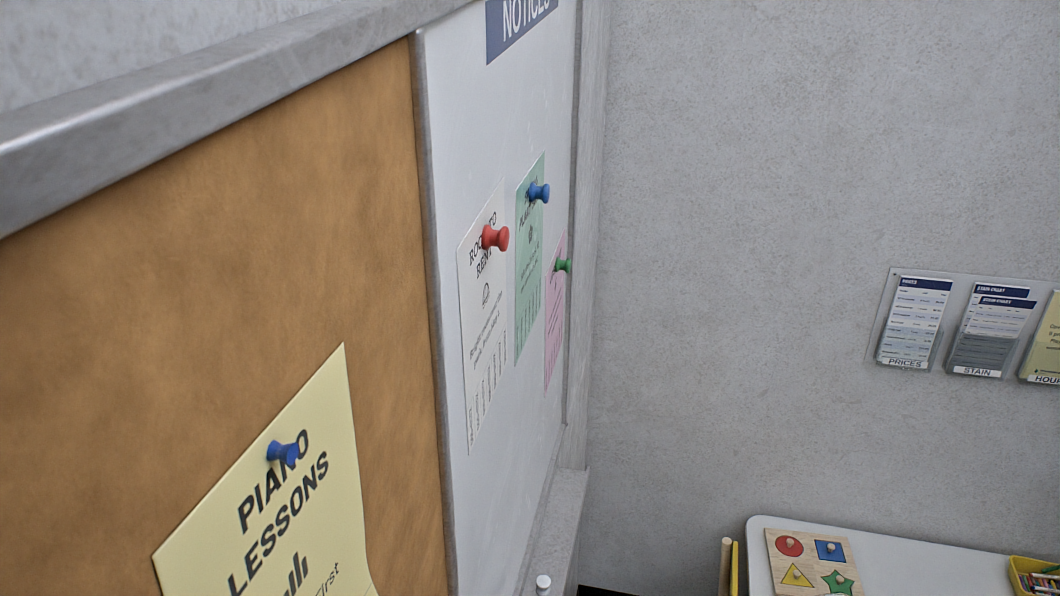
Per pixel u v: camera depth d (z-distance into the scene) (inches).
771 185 60.13
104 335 8.15
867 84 54.94
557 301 41.32
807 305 64.58
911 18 52.28
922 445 68.92
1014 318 59.25
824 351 66.39
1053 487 68.08
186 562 10.05
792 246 62.26
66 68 7.95
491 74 22.55
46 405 7.50
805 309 64.80
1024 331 61.36
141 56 8.99
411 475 19.26
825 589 67.62
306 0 12.57
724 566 72.73
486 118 22.55
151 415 9.05
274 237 11.35
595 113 53.51
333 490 14.42
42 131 6.76
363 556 16.53
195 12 9.86
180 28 9.61
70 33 7.95
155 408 9.11
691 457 75.54
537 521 42.10
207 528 10.44
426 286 18.73
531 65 27.98
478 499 27.39
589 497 81.34
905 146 56.48
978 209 57.58
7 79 7.29
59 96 7.67
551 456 46.57
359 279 14.63
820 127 57.13
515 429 33.22
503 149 25.11
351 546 15.68
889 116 55.69
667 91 58.30
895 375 66.02
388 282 16.16
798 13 53.64
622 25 56.64
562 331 44.79
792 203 60.48
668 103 58.73
